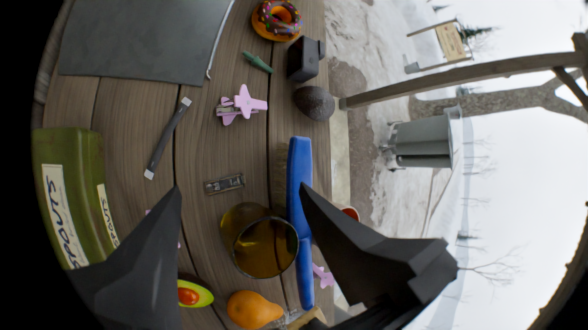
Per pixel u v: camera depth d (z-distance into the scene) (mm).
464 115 2531
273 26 214
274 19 214
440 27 3322
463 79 769
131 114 107
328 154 321
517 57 453
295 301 223
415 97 3360
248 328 105
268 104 247
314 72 248
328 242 74
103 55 57
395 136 1972
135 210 97
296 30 246
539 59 319
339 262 67
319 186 298
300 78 262
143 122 119
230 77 204
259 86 235
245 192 207
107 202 65
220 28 166
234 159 202
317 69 251
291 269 234
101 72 62
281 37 238
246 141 216
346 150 1591
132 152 106
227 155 196
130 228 85
